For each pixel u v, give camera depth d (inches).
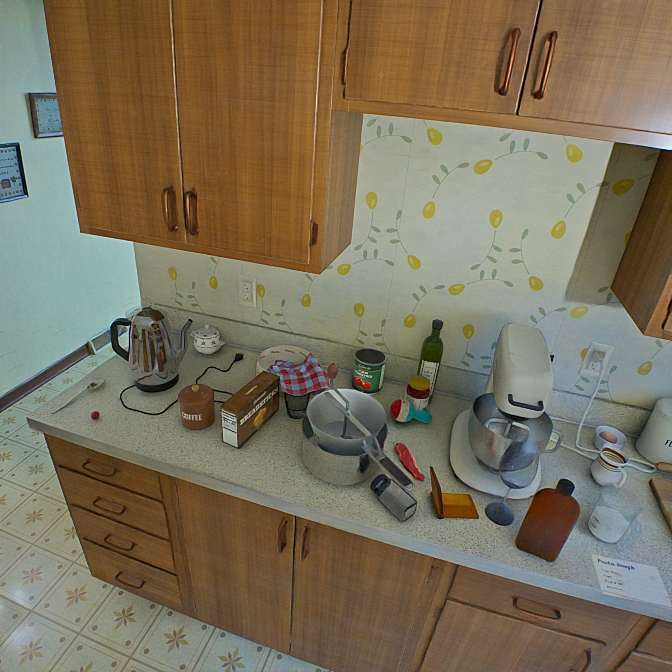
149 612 65.33
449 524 40.78
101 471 50.75
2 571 68.32
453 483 45.35
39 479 85.48
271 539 46.79
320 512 41.08
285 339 63.19
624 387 52.67
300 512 41.99
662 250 37.25
